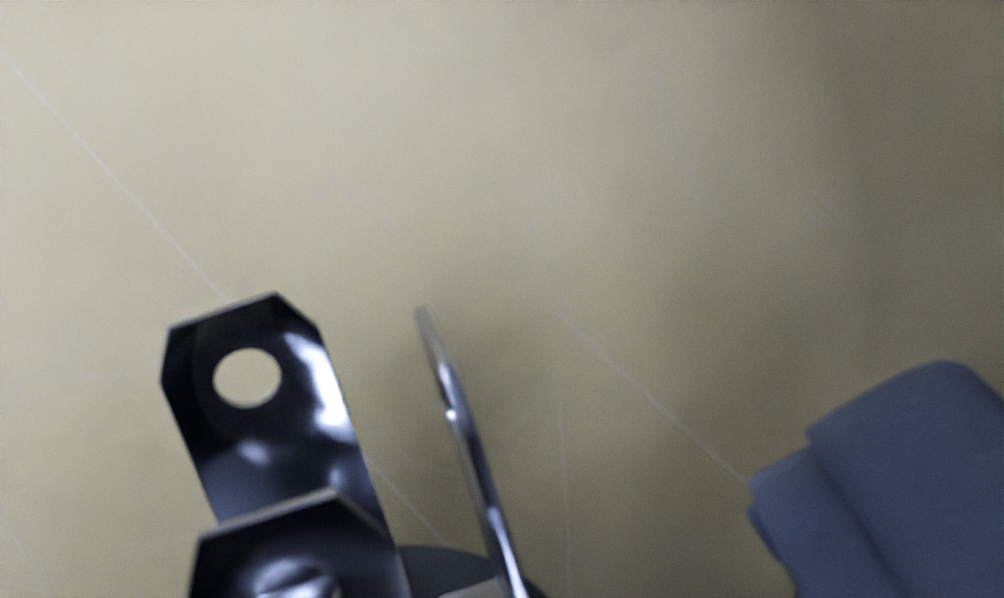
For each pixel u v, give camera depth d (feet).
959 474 0.186
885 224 0.301
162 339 0.316
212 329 0.242
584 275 0.307
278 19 0.300
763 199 0.302
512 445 0.316
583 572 0.322
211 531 0.191
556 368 0.312
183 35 0.302
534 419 0.315
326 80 0.302
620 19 0.296
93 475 0.324
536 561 0.322
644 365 0.311
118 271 0.313
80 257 0.313
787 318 0.307
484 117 0.302
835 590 0.186
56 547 0.328
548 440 0.316
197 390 0.246
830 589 0.186
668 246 0.305
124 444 0.322
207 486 0.255
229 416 0.249
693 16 0.295
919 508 0.185
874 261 0.303
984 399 0.203
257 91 0.303
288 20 0.300
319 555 0.192
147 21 0.302
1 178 0.310
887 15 0.293
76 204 0.311
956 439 0.194
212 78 0.303
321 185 0.307
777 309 0.307
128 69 0.304
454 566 0.258
